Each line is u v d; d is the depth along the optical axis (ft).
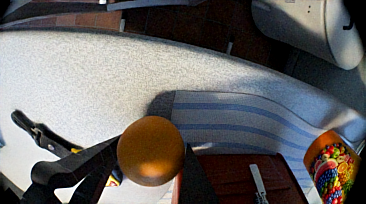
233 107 0.446
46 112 0.449
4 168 0.668
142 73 0.402
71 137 0.495
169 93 0.427
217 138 0.495
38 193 0.198
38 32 0.340
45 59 0.369
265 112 0.456
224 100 0.435
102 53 0.375
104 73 0.398
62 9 1.231
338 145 0.417
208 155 0.489
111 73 0.399
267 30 2.487
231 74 0.406
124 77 0.405
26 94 0.416
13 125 0.479
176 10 2.836
